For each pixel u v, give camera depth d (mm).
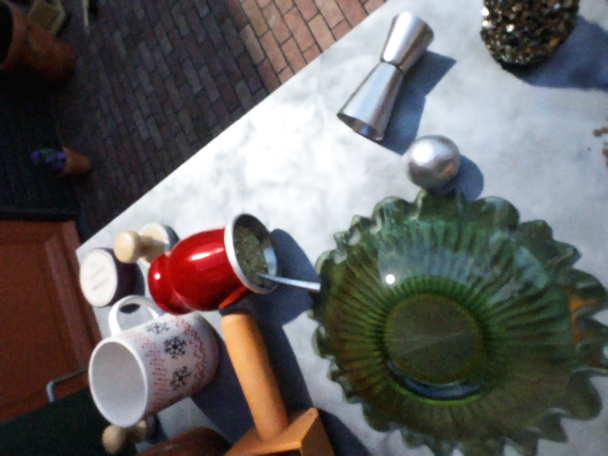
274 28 1307
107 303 404
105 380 324
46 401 1409
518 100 235
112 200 1767
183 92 1528
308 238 311
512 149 237
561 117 224
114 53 1753
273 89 1309
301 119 313
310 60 1235
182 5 1529
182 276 273
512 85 237
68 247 1806
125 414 308
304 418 287
